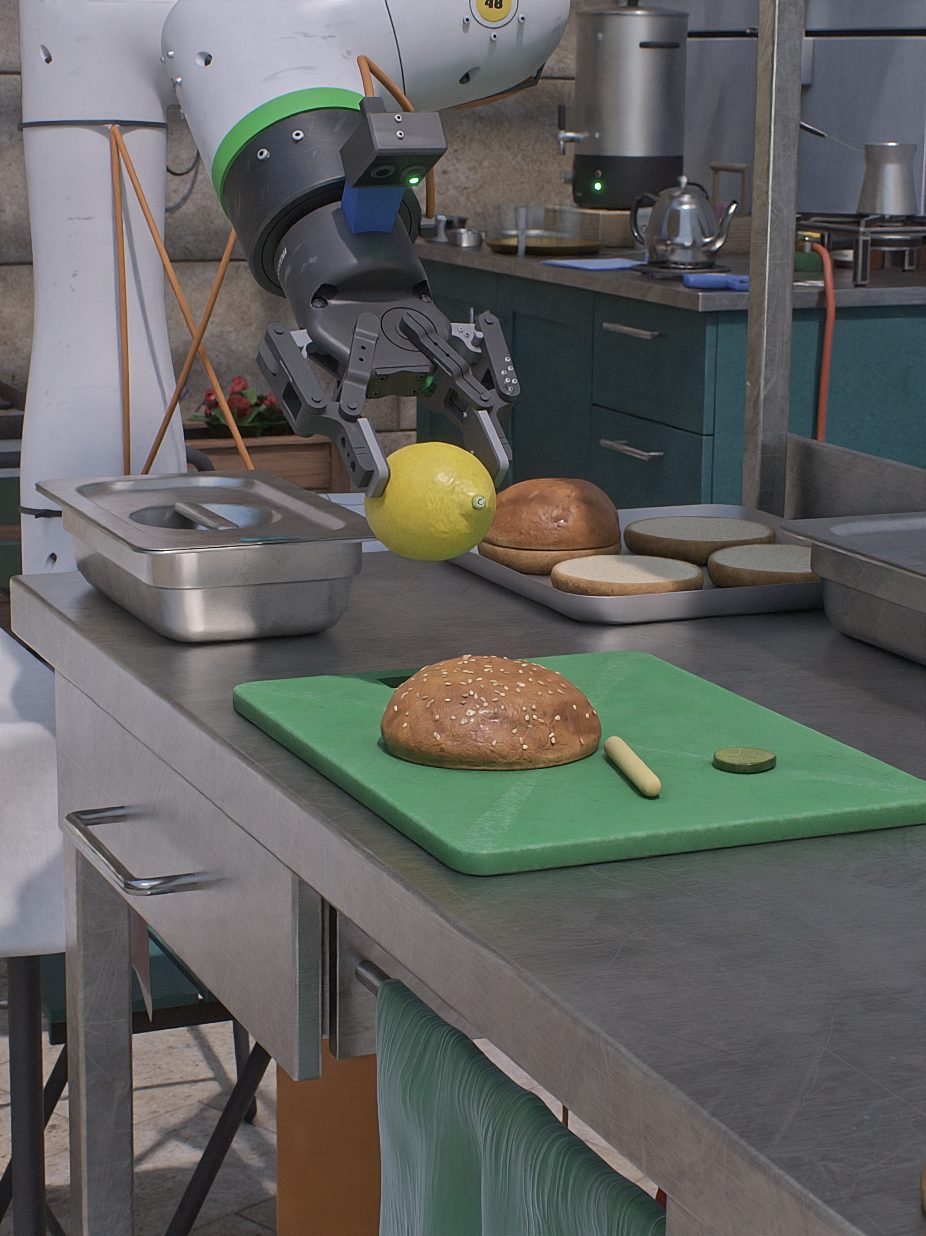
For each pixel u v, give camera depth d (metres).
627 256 5.087
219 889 1.383
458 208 5.965
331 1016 1.298
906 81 4.938
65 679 1.661
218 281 1.801
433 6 1.468
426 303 1.410
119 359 1.880
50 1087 2.631
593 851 1.133
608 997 0.974
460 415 1.393
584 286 4.689
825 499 1.900
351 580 1.576
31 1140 2.087
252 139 1.420
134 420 1.883
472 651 1.541
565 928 1.051
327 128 1.411
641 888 1.103
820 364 4.426
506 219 6.017
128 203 1.872
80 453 1.876
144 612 1.564
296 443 5.540
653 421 4.548
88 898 1.753
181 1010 2.261
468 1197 1.174
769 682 1.473
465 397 1.379
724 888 1.104
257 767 1.287
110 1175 1.800
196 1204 2.272
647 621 1.623
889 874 1.126
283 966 1.292
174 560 1.516
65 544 1.886
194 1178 2.273
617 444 4.577
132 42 1.854
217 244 5.757
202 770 1.369
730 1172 0.850
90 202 1.863
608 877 1.117
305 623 1.563
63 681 1.666
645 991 0.981
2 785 1.972
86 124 1.852
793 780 1.228
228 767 1.326
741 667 1.509
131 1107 1.797
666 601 1.613
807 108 5.276
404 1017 1.224
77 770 1.649
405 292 1.405
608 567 1.696
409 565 1.801
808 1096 0.884
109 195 1.864
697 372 4.370
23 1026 2.065
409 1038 1.212
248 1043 3.103
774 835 1.168
